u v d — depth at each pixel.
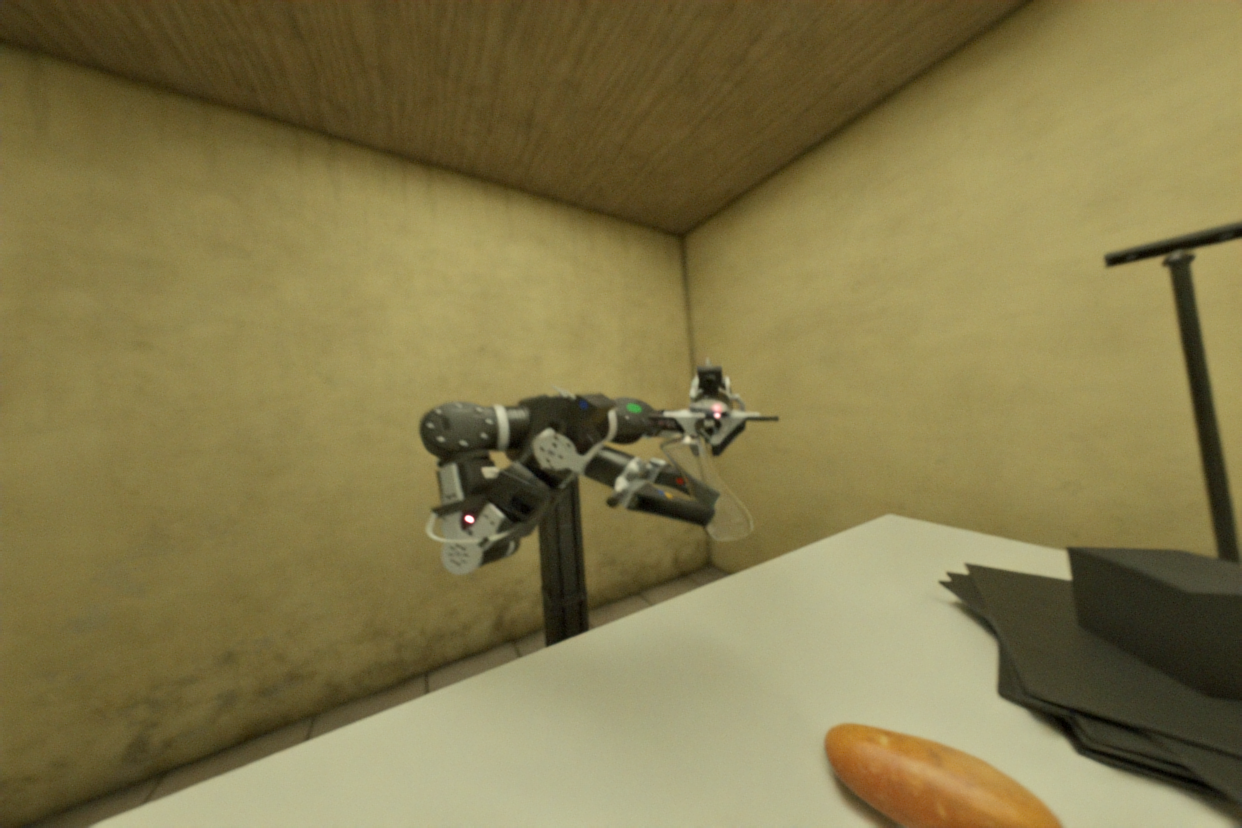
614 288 1.733
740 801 0.265
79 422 0.868
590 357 1.629
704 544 1.889
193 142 1.015
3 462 0.808
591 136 1.234
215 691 0.944
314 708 1.041
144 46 0.880
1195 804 0.250
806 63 1.000
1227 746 0.253
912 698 0.348
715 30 0.901
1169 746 0.260
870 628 0.455
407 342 1.250
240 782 0.295
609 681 0.386
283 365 1.073
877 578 0.579
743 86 1.064
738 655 0.417
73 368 0.870
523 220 1.518
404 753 0.314
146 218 0.955
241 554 0.992
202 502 0.962
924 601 0.509
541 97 1.072
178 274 0.977
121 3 0.789
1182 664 0.306
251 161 1.077
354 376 1.162
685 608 0.518
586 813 0.261
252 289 1.052
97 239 0.908
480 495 0.465
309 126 1.141
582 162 1.362
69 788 0.815
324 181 1.167
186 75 0.957
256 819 0.267
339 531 1.107
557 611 0.550
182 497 0.944
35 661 0.807
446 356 1.312
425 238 1.311
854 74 1.040
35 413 0.836
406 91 1.033
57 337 0.862
